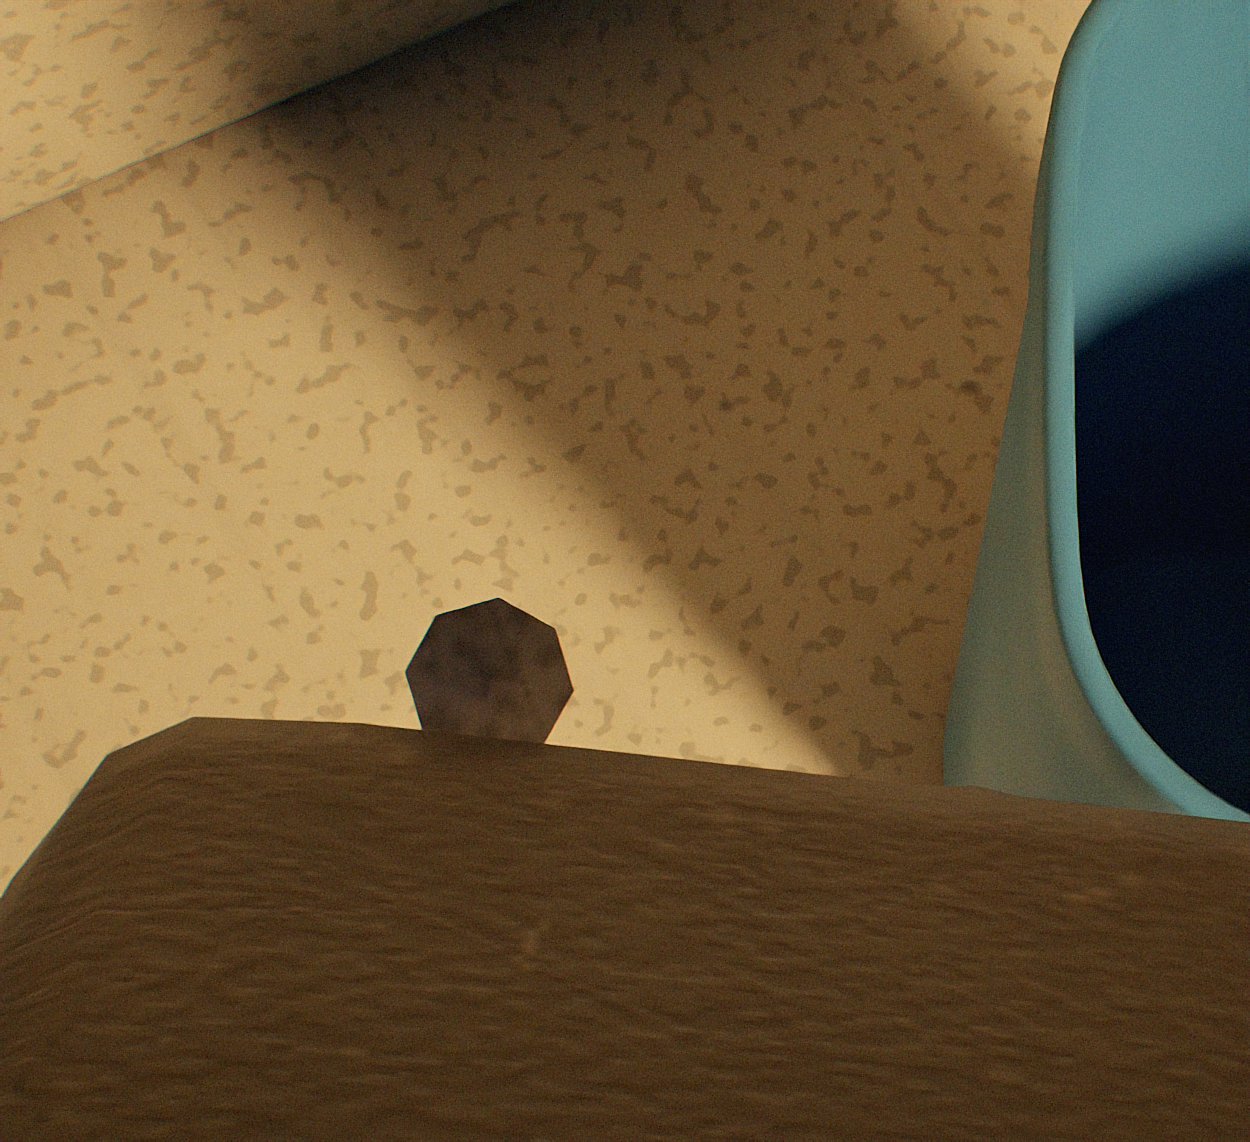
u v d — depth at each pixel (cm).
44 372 27.7
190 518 27.5
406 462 27.9
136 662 27.1
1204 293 23.5
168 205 28.3
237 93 27.8
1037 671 19.4
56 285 27.9
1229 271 23.3
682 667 27.6
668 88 29.2
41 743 26.8
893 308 28.8
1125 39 19.1
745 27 29.4
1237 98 20.9
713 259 28.7
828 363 28.6
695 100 29.2
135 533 27.4
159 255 28.1
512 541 27.8
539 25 29.2
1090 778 19.1
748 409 28.4
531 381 28.2
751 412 28.4
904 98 29.4
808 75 29.4
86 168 27.7
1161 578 28.1
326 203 28.4
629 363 28.4
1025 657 19.9
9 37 25.0
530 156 28.8
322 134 28.6
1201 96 20.7
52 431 27.5
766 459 28.3
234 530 27.5
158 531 27.4
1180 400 25.3
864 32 29.6
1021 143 29.4
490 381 28.2
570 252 28.6
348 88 28.8
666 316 28.5
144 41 26.2
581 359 28.3
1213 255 23.0
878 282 28.9
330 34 27.7
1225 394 25.3
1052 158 18.3
